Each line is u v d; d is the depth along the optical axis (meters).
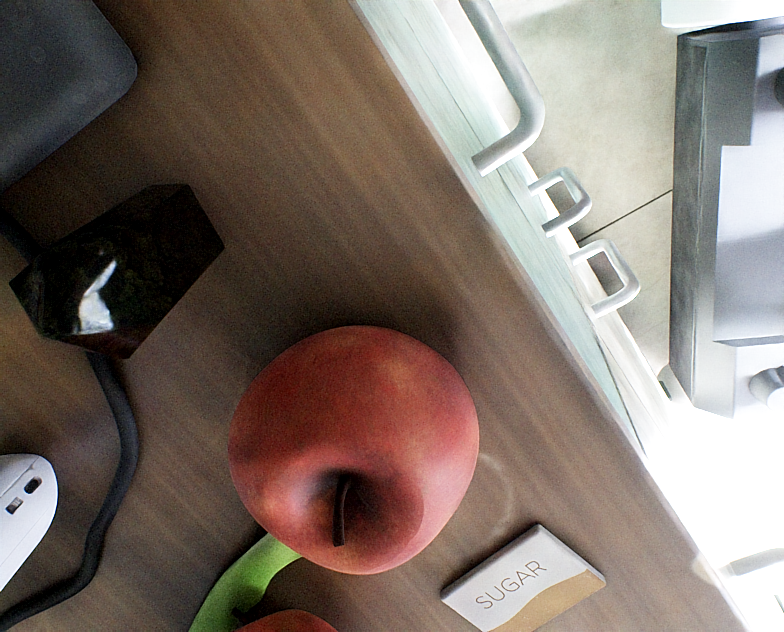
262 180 0.202
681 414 0.936
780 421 0.880
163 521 0.267
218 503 0.261
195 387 0.238
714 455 1.142
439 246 0.206
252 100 0.192
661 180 0.950
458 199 0.199
